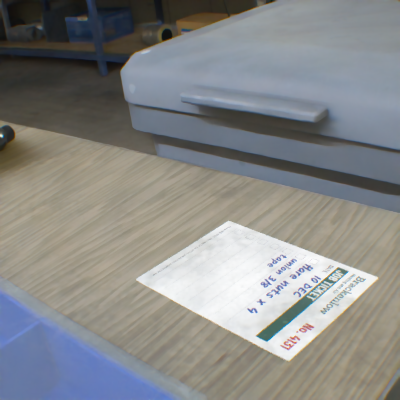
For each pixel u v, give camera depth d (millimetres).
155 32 3674
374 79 578
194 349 382
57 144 738
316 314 395
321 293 414
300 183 701
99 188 610
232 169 763
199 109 714
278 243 477
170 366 370
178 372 364
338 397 328
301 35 726
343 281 422
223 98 654
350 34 708
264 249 472
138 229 527
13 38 4708
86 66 4318
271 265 452
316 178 682
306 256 456
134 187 602
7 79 4347
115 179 624
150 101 762
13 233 548
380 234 471
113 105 3404
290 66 643
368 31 714
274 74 642
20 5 5377
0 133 676
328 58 640
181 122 753
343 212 509
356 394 328
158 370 368
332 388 335
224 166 769
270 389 342
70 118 3304
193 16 3548
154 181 608
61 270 483
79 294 451
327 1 917
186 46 762
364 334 372
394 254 444
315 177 682
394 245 455
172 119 760
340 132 601
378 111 562
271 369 356
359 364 349
